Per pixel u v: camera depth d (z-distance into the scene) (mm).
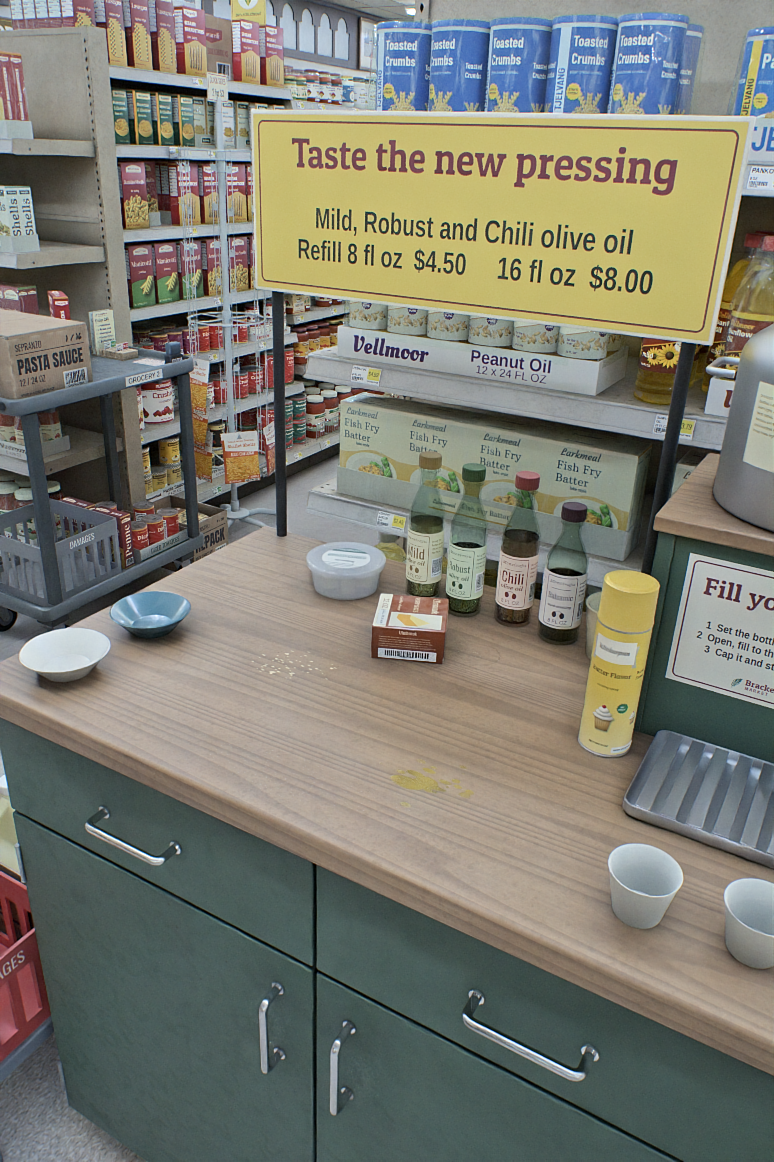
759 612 890
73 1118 1483
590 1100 797
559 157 1039
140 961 1119
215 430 3926
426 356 1452
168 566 3427
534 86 1281
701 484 993
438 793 900
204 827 944
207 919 1006
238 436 3502
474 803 888
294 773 921
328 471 4562
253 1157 1158
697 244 998
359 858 815
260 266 1303
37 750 1060
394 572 1375
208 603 1259
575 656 1160
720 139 950
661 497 1133
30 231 2830
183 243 3356
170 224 3600
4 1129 1462
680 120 962
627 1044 749
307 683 1078
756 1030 664
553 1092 818
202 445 3482
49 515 2573
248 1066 1079
